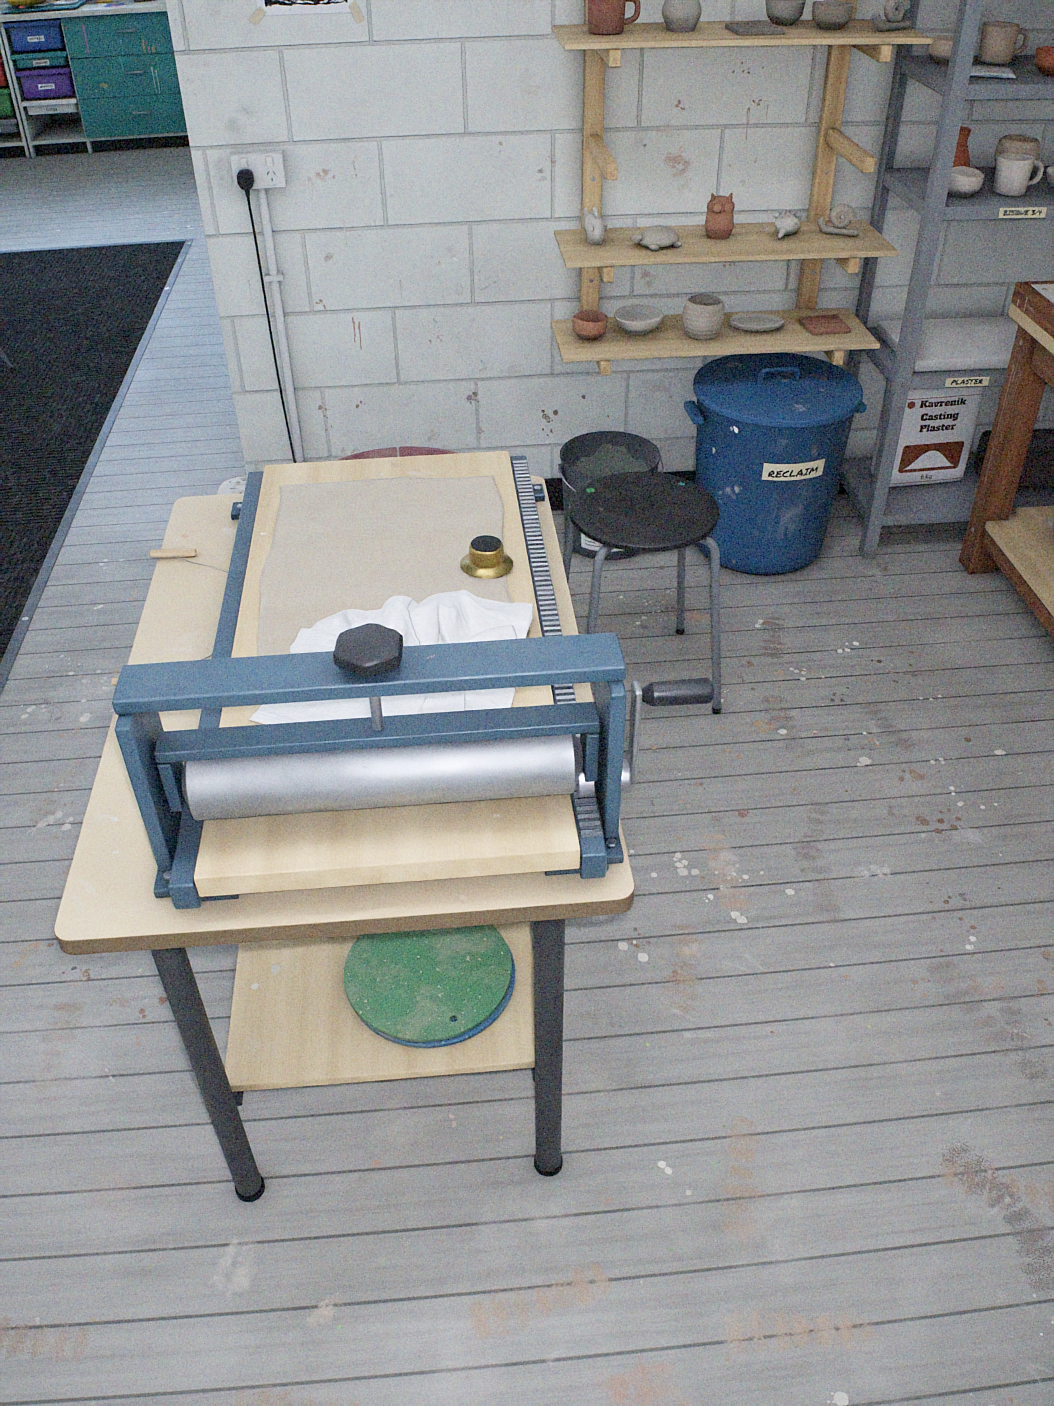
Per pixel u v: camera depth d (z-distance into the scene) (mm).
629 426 3095
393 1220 1658
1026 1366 1477
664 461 3171
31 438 3657
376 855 1192
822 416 2654
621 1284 1580
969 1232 1623
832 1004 1937
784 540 2879
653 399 3051
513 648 1149
